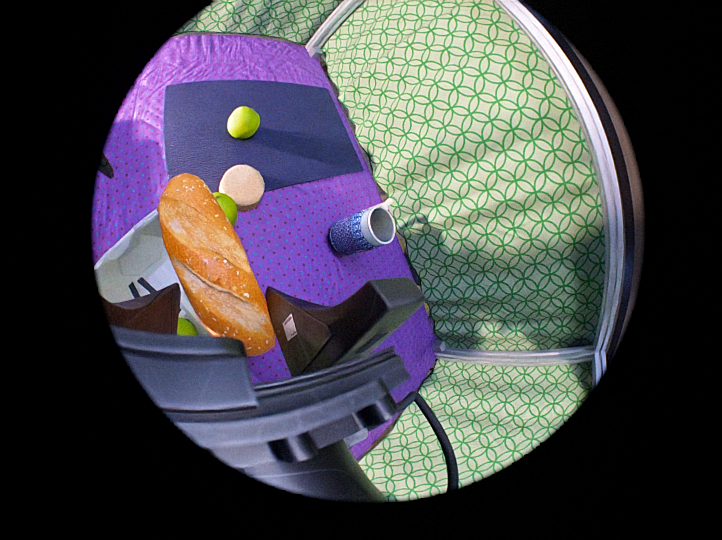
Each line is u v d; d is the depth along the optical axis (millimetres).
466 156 439
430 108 443
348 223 395
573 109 214
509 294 455
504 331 491
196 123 279
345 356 63
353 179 564
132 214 181
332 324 66
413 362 564
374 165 622
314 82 542
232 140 336
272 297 117
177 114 246
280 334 106
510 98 313
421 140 494
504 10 189
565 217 317
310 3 358
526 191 362
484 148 401
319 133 508
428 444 328
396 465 278
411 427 406
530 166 342
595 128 182
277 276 359
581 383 219
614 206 196
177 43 208
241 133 317
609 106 761
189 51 244
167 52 193
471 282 543
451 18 288
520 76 276
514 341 478
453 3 265
